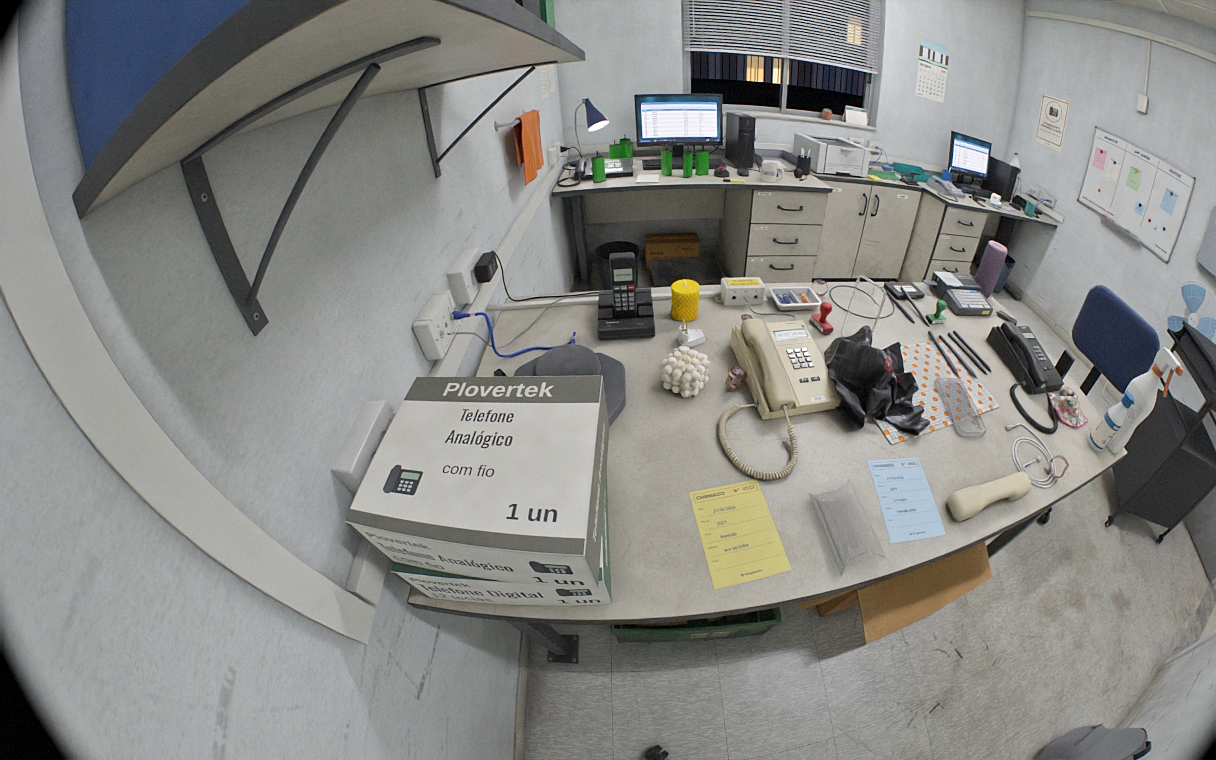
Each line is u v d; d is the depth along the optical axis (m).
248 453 0.238
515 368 0.761
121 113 0.053
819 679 0.770
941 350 0.722
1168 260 0.770
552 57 0.466
